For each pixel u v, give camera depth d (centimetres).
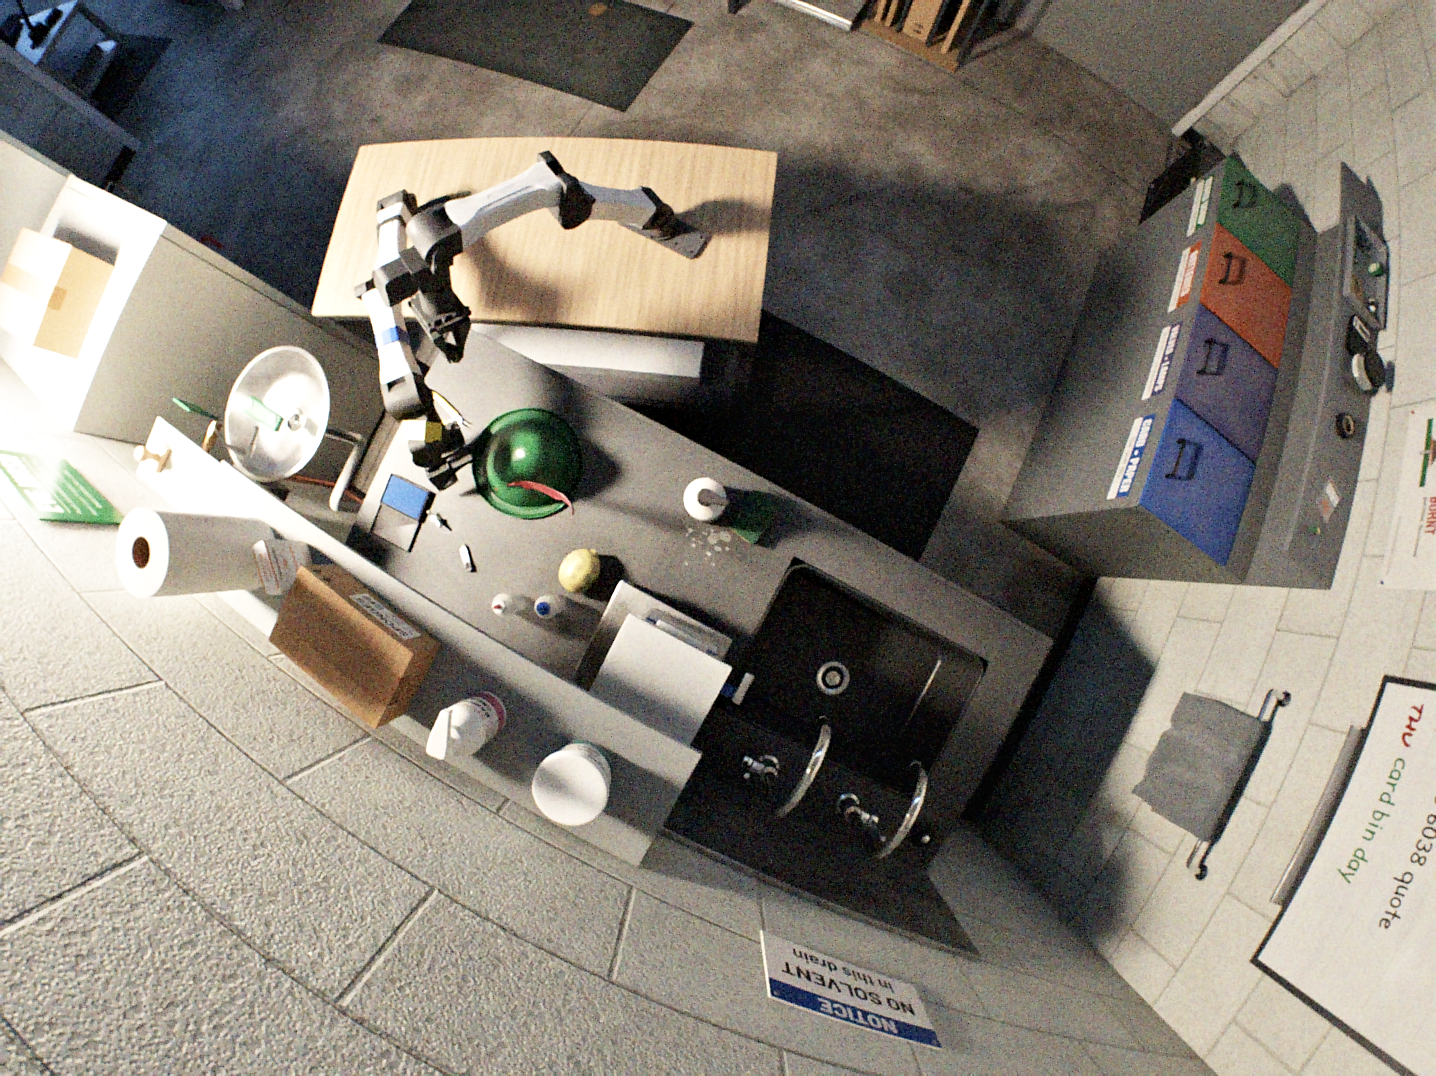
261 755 57.5
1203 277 138.2
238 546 73.5
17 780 29.7
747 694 151.6
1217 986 82.6
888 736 152.7
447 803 72.0
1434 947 43.2
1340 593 100.4
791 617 153.7
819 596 153.8
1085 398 190.2
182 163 229.0
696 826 101.4
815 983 69.5
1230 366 135.4
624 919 67.5
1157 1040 79.3
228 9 230.6
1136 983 102.8
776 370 223.3
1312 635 104.8
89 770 37.3
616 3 228.7
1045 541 209.7
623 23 228.3
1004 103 226.8
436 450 110.2
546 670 82.1
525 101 227.7
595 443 132.9
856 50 227.7
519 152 133.1
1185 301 144.8
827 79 227.3
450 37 228.8
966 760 130.6
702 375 208.4
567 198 92.7
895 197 225.5
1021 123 226.5
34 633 44.6
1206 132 212.9
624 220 114.4
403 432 109.5
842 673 153.2
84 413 95.6
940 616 131.5
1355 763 78.3
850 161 226.0
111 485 88.2
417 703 81.8
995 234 225.0
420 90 228.4
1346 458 104.4
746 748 131.0
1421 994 40.6
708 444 222.7
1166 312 154.2
